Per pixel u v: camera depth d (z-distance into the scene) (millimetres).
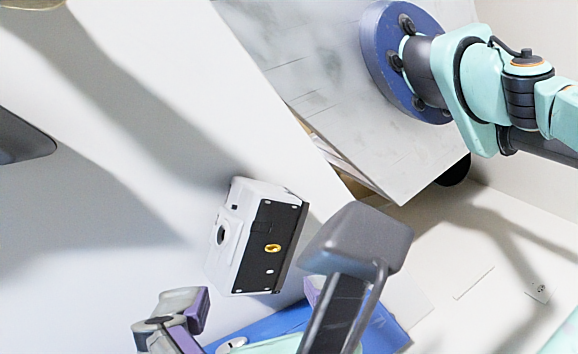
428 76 306
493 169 972
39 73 120
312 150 226
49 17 116
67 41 122
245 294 190
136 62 139
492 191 1039
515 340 498
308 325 68
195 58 154
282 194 192
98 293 161
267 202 179
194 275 195
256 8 225
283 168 214
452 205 902
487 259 686
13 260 133
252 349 83
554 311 569
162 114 153
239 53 168
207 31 154
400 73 325
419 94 349
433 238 731
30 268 138
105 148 142
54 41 119
